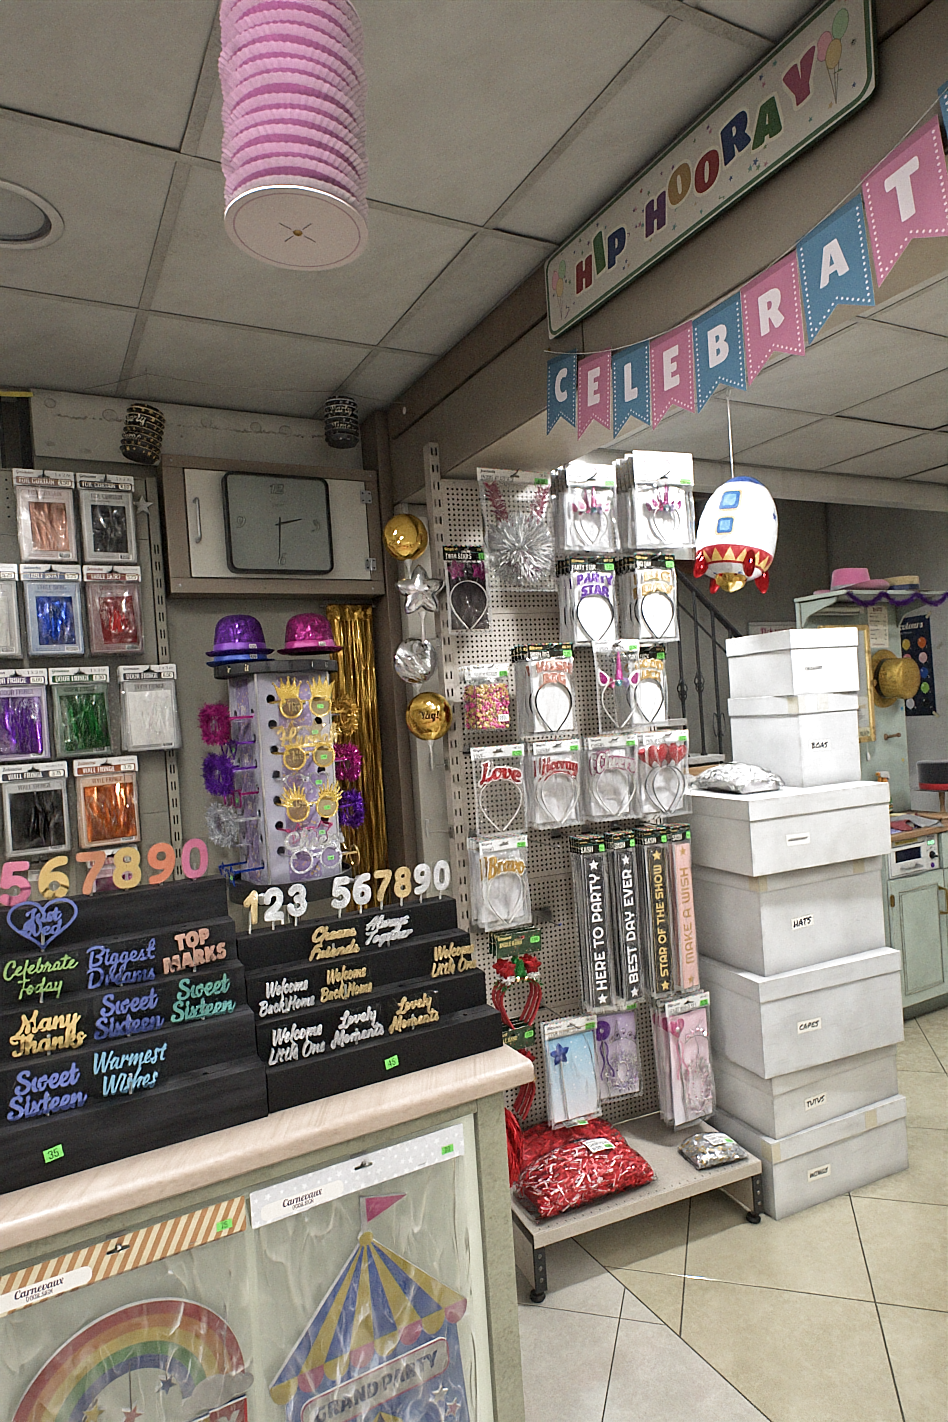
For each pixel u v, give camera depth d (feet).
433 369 7.964
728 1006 8.248
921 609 16.413
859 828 8.292
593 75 4.462
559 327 6.087
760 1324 6.614
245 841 7.781
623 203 5.394
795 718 8.490
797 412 10.071
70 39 4.030
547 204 5.588
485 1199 4.604
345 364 7.858
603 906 7.794
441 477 8.112
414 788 9.118
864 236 3.937
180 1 3.855
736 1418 5.786
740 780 8.247
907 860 12.167
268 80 2.916
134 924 4.589
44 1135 3.782
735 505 8.689
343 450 9.337
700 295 4.941
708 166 4.746
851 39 3.934
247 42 2.962
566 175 5.295
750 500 8.683
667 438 10.764
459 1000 4.983
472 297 6.757
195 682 8.576
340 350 7.554
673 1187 7.484
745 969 8.170
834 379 9.100
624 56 4.347
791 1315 6.688
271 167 2.924
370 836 9.266
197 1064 4.257
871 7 3.842
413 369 8.074
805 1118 8.071
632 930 7.922
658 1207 8.189
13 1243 3.496
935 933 12.326
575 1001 8.505
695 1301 6.904
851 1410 5.795
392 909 5.178
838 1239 7.558
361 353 7.644
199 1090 4.096
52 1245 3.620
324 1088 4.412
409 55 4.243
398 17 4.011
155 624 8.208
